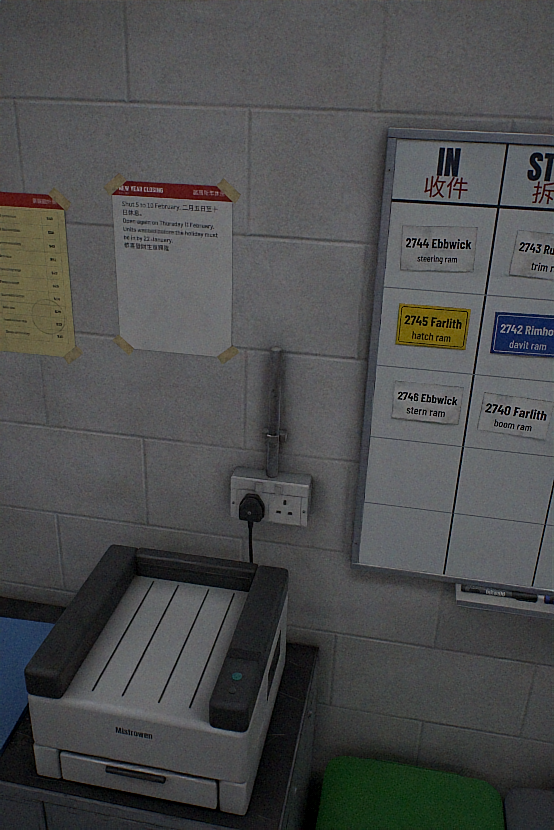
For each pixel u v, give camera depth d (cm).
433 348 124.4
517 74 107.7
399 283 121.2
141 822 120.7
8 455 152.5
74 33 117.3
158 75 117.4
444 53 108.4
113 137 122.6
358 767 156.3
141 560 143.9
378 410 130.7
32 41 119.0
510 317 119.6
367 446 133.5
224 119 118.1
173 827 119.4
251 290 128.4
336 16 109.2
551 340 119.8
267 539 148.2
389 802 148.5
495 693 152.4
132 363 138.5
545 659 146.7
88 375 141.4
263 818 119.0
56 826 125.2
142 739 115.9
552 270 115.5
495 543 136.6
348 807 147.4
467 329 121.7
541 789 160.2
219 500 146.8
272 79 114.4
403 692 156.9
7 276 136.3
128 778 119.9
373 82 111.8
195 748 114.5
